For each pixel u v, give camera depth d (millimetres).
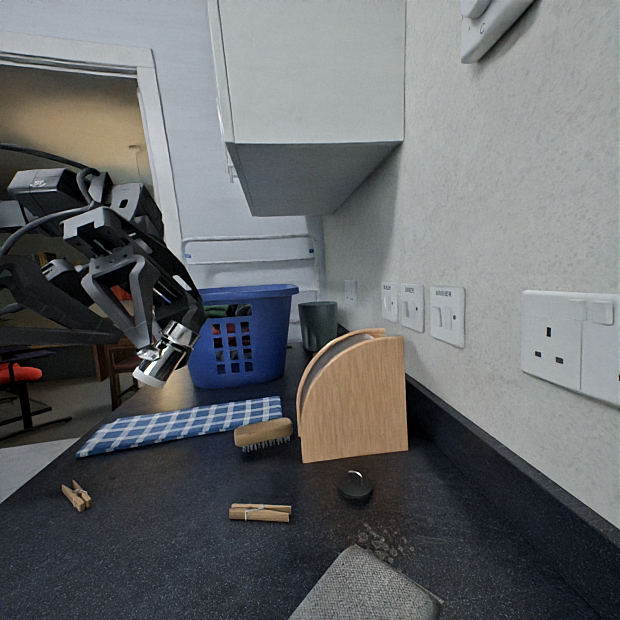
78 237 277
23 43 1369
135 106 2513
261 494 440
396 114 606
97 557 374
